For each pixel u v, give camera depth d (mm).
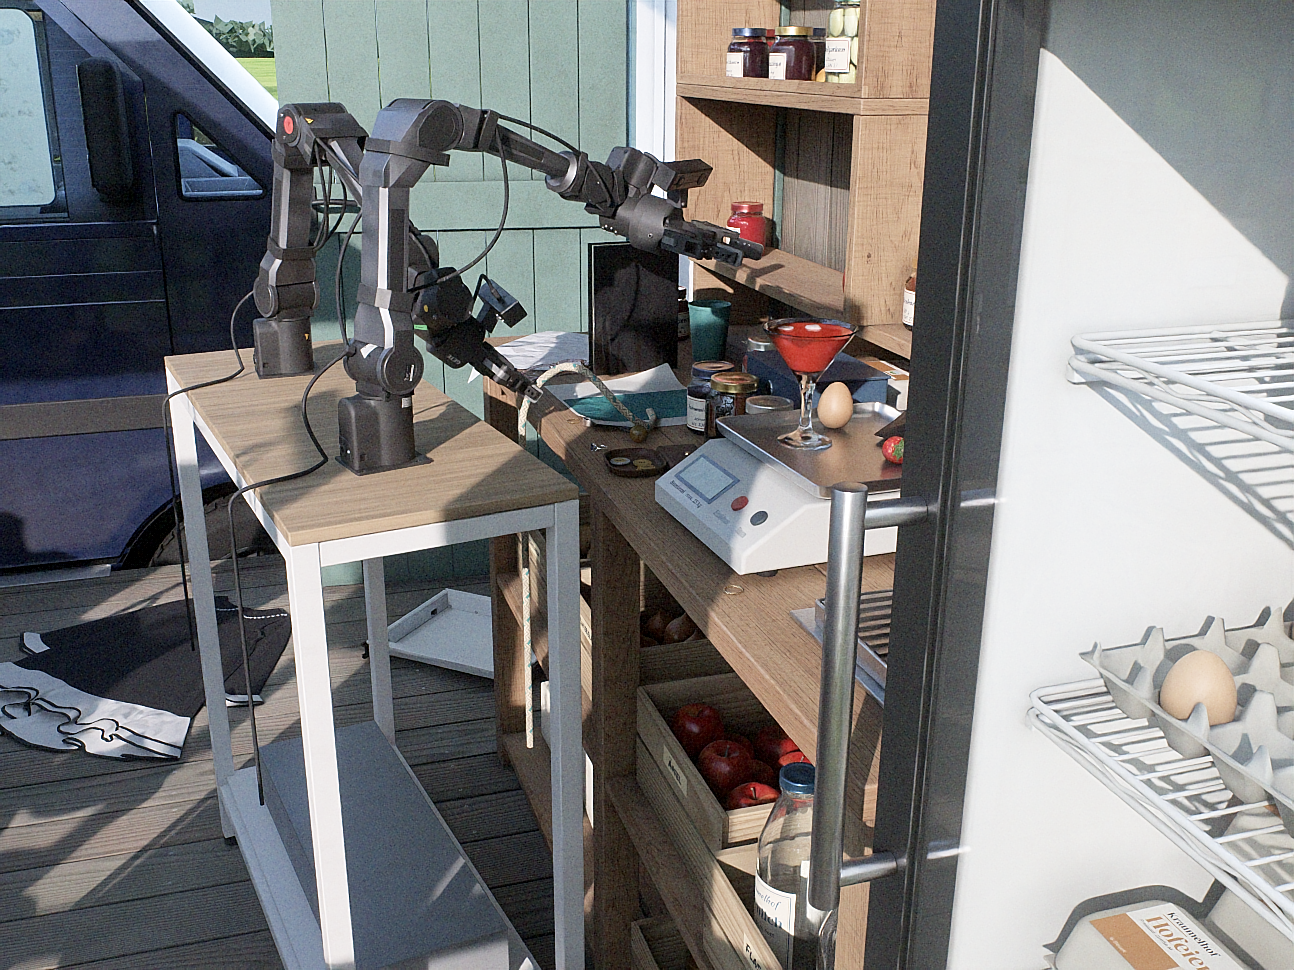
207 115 3375
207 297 3500
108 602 3403
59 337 3416
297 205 1865
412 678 3008
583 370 1755
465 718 2829
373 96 3101
